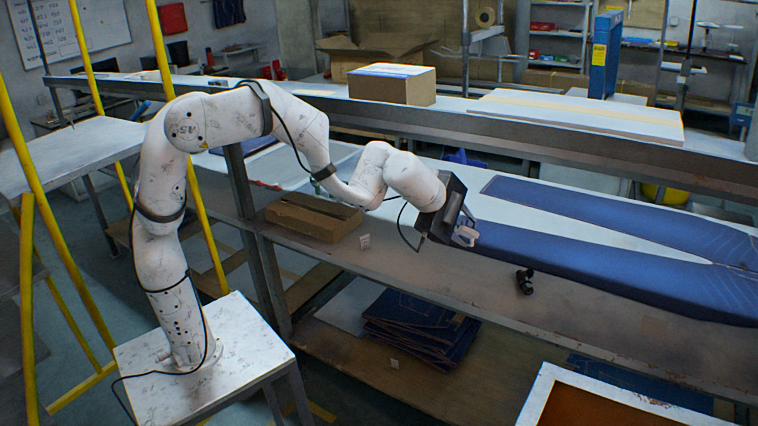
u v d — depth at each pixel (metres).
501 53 3.080
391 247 1.333
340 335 1.801
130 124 1.336
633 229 1.313
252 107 0.666
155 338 0.992
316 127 0.769
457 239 1.000
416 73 0.997
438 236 0.903
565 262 1.195
